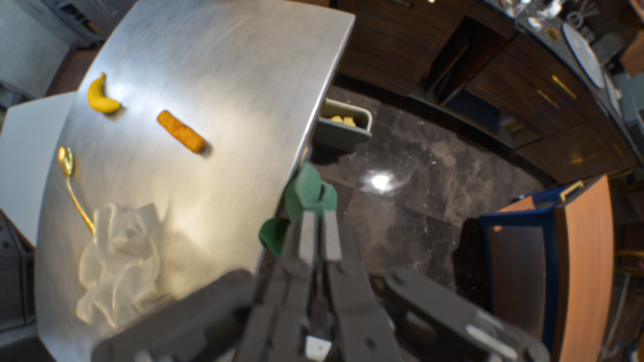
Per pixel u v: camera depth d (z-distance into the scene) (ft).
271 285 0.209
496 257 3.157
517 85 2.348
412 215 4.056
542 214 1.992
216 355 0.183
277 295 0.197
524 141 3.492
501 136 3.893
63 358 0.771
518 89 2.400
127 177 1.002
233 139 1.013
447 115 4.330
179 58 1.114
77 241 0.948
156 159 1.012
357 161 4.252
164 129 1.037
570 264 1.433
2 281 1.346
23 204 1.448
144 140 1.033
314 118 1.061
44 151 1.545
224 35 1.126
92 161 1.030
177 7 1.210
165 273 0.917
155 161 1.010
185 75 1.088
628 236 2.957
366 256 3.963
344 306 0.183
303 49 1.085
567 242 1.510
